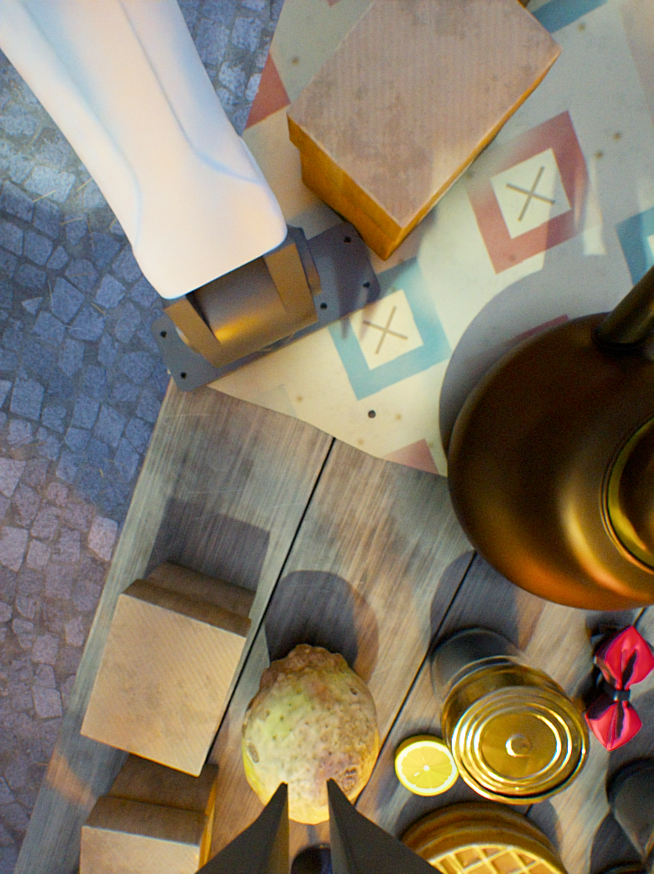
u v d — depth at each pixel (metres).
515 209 0.283
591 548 0.196
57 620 1.240
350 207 0.264
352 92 0.217
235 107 0.996
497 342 0.297
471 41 0.210
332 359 0.307
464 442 0.245
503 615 0.328
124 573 0.346
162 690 0.280
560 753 0.254
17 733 1.314
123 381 1.119
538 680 0.256
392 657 0.340
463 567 0.325
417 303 0.296
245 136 0.288
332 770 0.248
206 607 0.288
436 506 0.319
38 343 1.119
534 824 0.349
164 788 0.341
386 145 0.220
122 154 0.106
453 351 0.300
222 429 0.322
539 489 0.206
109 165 0.108
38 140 1.038
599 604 0.240
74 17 0.082
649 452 0.177
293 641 0.344
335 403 0.311
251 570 0.338
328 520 0.327
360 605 0.335
